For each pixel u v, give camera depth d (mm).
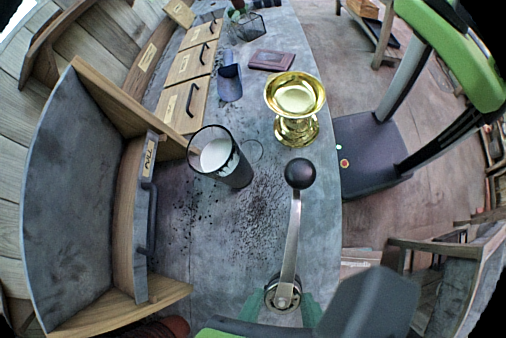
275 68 390
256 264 305
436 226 702
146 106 530
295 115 256
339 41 1350
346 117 892
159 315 327
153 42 560
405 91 514
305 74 251
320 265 271
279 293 170
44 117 82
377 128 815
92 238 184
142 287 206
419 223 781
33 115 184
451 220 633
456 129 237
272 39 446
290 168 173
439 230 678
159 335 211
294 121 305
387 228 878
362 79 1181
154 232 216
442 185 746
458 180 661
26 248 53
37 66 128
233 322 96
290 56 388
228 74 426
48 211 97
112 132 238
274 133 357
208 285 319
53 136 102
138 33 500
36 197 80
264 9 521
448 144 298
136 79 514
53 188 108
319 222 293
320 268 269
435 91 875
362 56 1230
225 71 415
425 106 916
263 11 517
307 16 1589
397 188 914
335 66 1289
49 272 77
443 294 204
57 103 97
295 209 190
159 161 436
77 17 193
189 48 550
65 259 113
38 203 82
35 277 52
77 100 130
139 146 276
